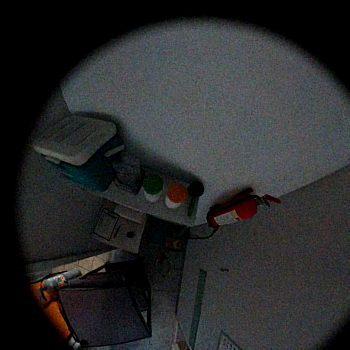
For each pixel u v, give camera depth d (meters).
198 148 0.303
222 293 0.564
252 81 0.079
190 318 0.693
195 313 0.657
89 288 0.212
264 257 0.432
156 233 1.013
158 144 0.291
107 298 0.255
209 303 0.612
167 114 0.185
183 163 0.382
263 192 0.471
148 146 0.296
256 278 0.410
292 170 0.273
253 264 0.477
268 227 0.485
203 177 0.455
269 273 0.357
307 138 0.136
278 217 0.440
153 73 0.072
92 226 0.458
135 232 0.674
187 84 0.109
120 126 0.193
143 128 0.221
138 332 0.225
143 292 0.615
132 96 0.113
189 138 0.266
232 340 0.235
